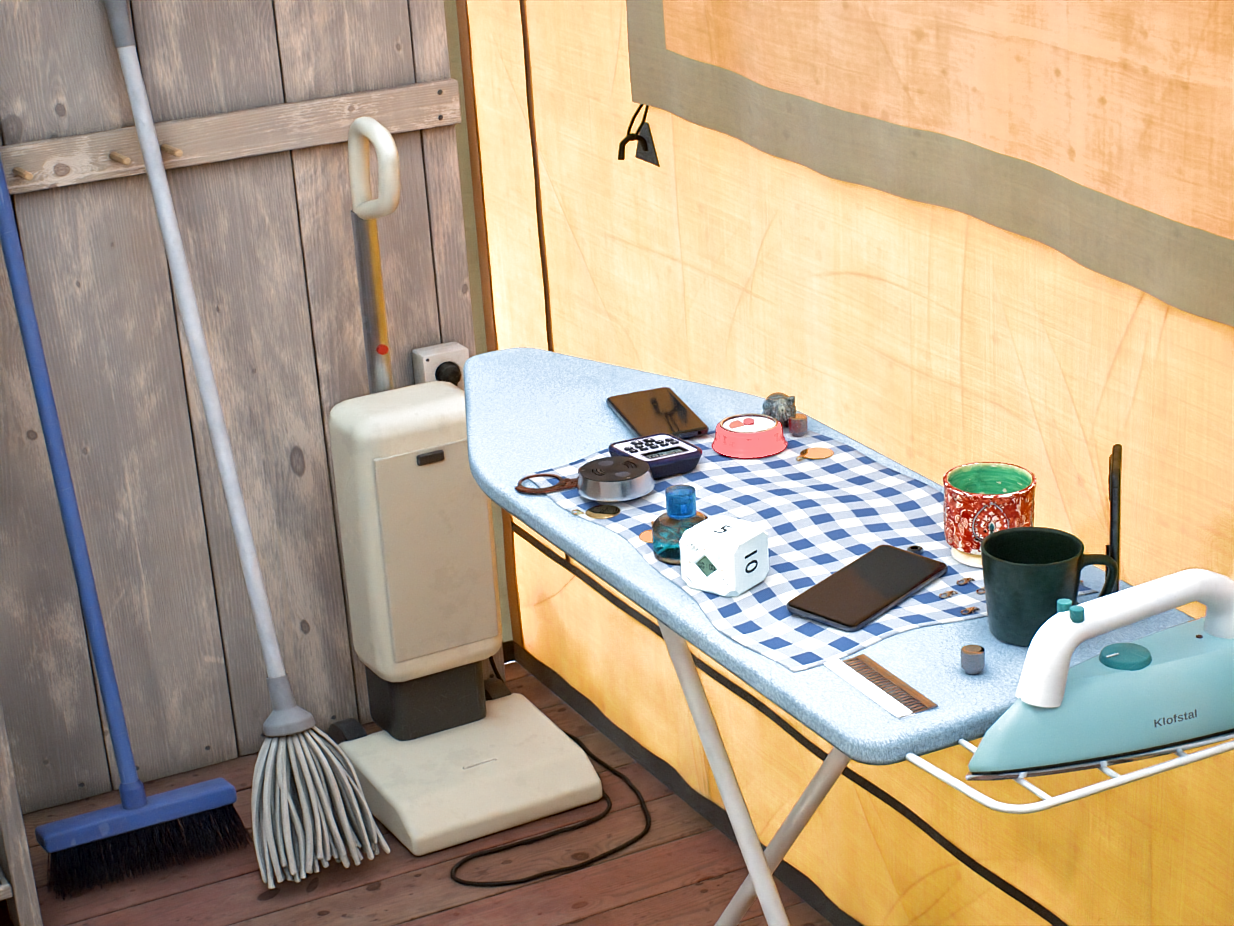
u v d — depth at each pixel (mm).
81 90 3317
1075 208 2386
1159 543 2434
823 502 2505
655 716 3616
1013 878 2833
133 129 3348
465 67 3637
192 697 3713
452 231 3650
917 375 2734
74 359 3443
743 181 2988
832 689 2113
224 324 3530
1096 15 2281
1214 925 2507
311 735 3399
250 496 3643
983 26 2442
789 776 3278
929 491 2518
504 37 3493
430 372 3661
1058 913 2768
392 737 3656
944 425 2716
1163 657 2024
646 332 3327
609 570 2387
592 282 3439
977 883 2908
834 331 2882
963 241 2604
